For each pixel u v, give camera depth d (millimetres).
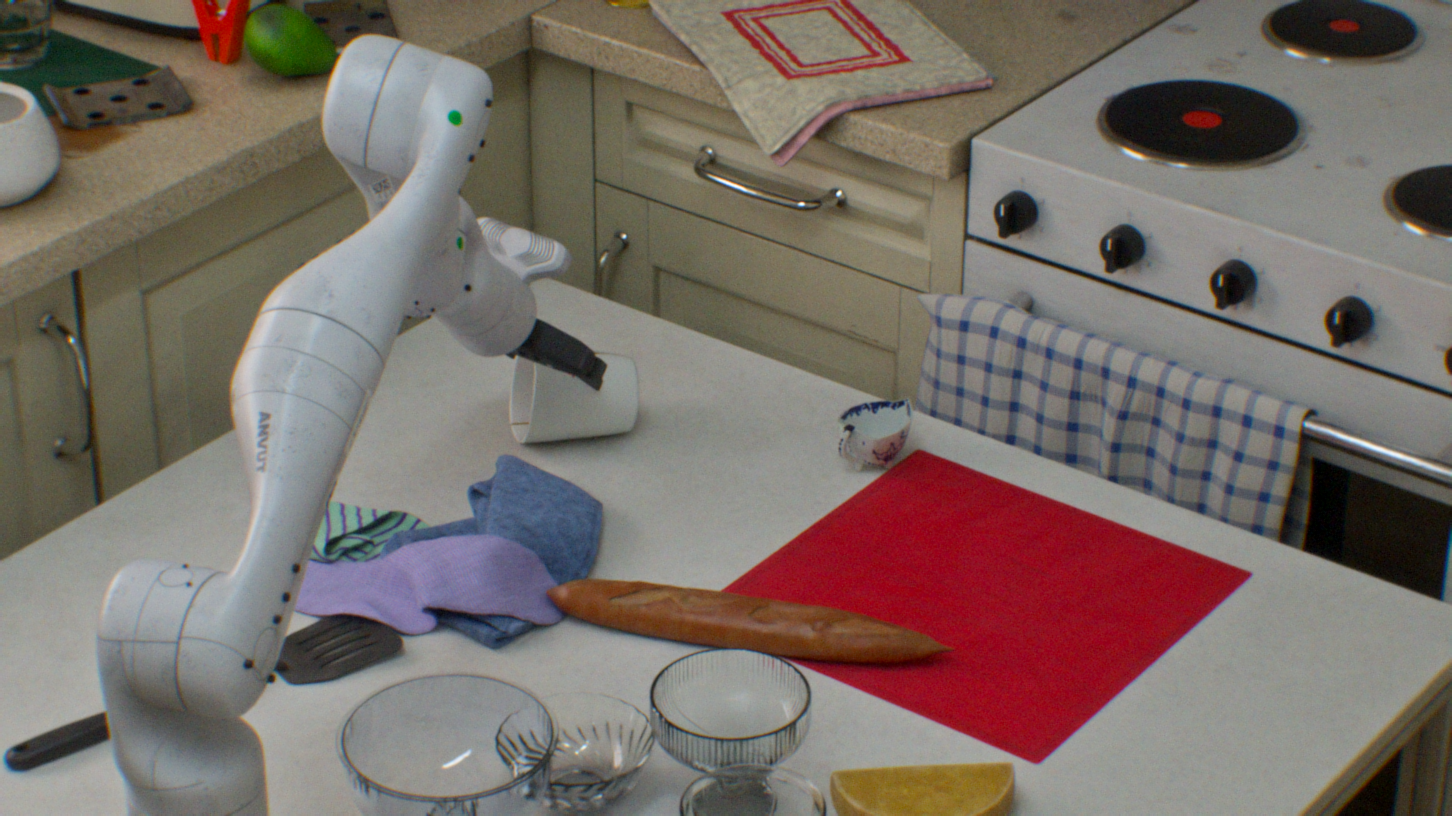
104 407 3017
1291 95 3112
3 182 2865
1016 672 2597
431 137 2234
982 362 3025
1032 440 3026
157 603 2057
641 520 2798
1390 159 2988
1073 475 2866
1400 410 2843
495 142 3372
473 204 3374
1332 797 2483
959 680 2587
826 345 3277
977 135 3052
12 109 2954
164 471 2868
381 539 2765
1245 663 2611
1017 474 2867
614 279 3419
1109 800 2451
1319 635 2646
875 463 2857
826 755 2500
